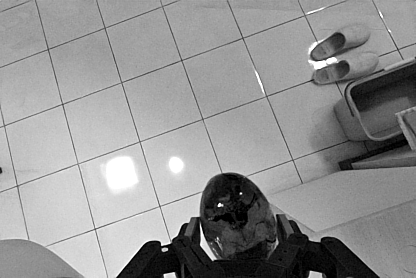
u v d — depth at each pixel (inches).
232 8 50.68
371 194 21.28
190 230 7.90
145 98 49.40
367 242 15.26
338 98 46.41
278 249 6.11
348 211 18.74
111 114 49.49
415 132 31.00
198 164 46.71
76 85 50.99
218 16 50.67
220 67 49.09
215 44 49.86
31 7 54.51
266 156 45.93
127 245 45.63
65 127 49.87
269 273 5.11
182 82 49.27
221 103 48.03
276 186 45.04
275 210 29.28
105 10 52.94
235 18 50.32
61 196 47.92
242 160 46.17
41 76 51.92
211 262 5.78
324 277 6.68
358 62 44.46
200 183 46.18
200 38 50.30
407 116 31.30
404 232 15.18
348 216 17.58
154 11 51.98
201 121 47.84
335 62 47.42
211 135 47.30
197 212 45.48
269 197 41.60
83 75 51.19
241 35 49.69
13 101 51.61
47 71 51.97
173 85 49.33
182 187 46.34
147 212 46.20
